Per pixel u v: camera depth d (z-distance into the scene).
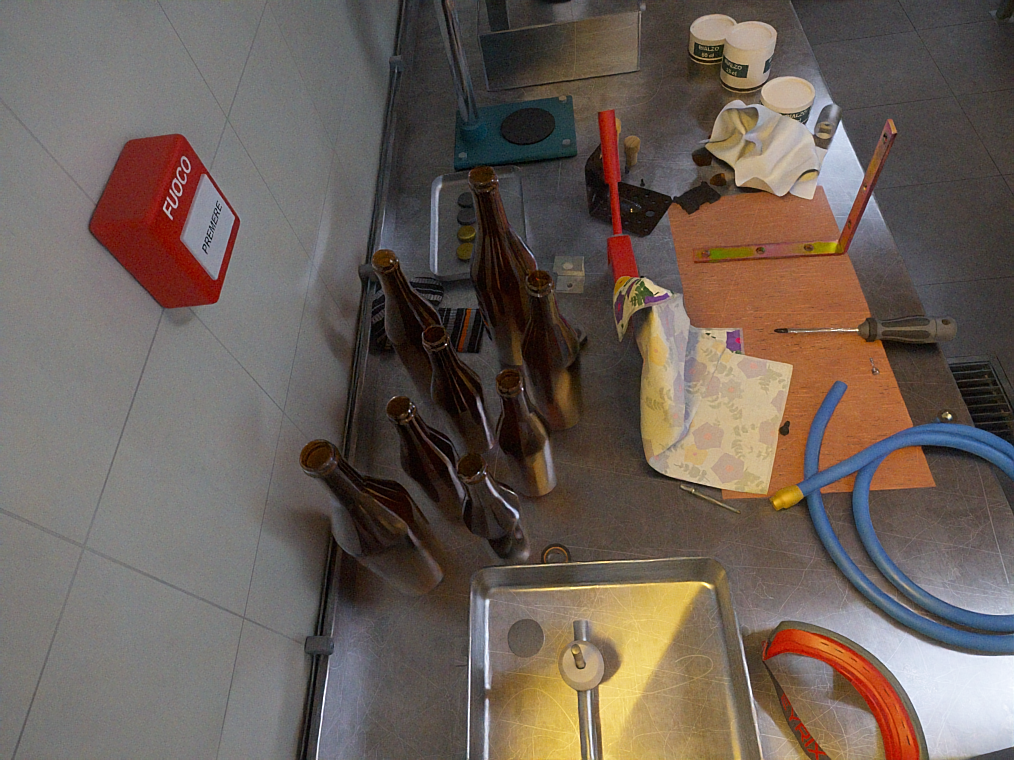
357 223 0.949
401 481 0.831
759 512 0.745
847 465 0.724
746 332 0.870
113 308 0.438
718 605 0.692
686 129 1.092
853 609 0.678
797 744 0.625
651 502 0.769
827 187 0.981
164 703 0.455
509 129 1.134
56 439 0.382
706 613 0.691
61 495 0.382
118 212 0.418
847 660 0.594
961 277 1.907
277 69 0.724
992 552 0.687
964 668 0.637
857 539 0.714
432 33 1.355
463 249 1.011
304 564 0.687
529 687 0.679
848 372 0.818
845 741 0.621
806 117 1.043
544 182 1.076
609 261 0.938
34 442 0.367
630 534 0.753
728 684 0.654
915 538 0.706
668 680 0.664
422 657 0.716
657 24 1.257
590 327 0.912
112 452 0.426
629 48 1.153
